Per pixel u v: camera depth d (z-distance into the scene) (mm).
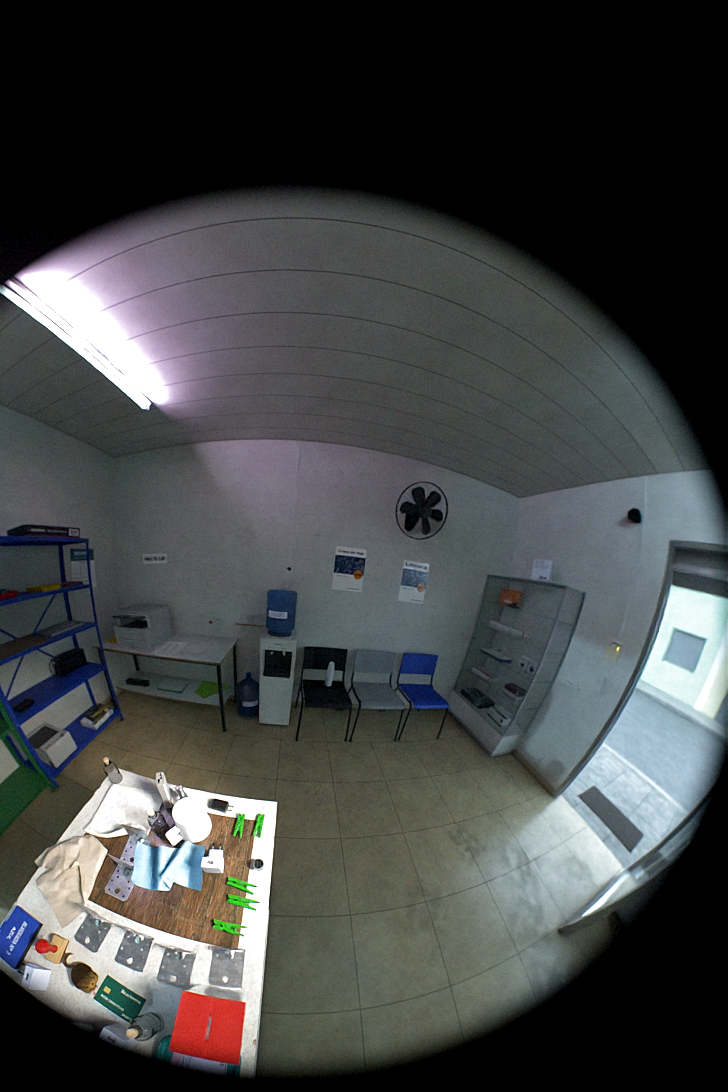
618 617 710
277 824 1119
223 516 1802
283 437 1519
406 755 1707
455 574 1882
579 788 908
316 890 738
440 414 899
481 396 633
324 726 2104
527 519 1504
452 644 2127
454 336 368
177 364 662
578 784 948
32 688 1073
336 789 1399
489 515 1653
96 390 676
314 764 1632
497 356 366
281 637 1816
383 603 2016
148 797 453
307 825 1122
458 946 338
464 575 1878
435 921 493
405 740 1897
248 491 1726
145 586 2028
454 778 1397
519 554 1672
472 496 1611
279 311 414
